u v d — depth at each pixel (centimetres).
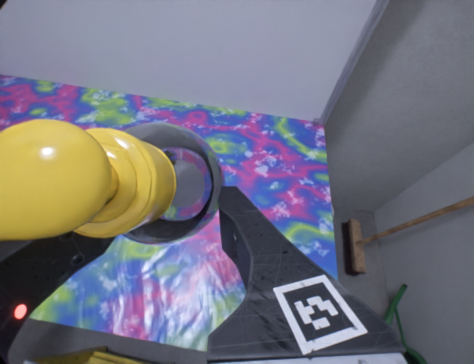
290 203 57.6
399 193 123.8
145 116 72.5
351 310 5.1
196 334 40.7
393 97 78.6
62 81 78.4
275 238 7.5
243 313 5.1
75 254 9.3
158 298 43.6
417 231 106.5
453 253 86.9
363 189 127.0
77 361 77.3
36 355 94.6
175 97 76.7
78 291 43.4
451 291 84.7
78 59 70.0
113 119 70.8
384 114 84.8
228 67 64.6
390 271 119.4
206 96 74.4
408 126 87.3
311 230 53.8
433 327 89.0
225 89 71.0
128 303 42.8
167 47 62.4
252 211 9.1
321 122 73.8
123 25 59.2
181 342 39.9
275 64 61.8
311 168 64.6
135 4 54.6
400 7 58.2
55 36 64.7
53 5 57.6
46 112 70.7
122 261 47.0
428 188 105.0
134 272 46.0
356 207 144.6
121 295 43.5
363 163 109.3
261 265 6.5
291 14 51.5
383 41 65.2
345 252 129.2
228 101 74.8
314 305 5.2
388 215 130.1
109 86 77.0
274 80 65.9
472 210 82.8
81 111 72.0
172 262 47.6
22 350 95.0
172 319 41.8
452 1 54.8
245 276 8.2
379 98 79.9
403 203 119.6
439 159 98.2
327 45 55.8
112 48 65.1
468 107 76.7
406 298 105.4
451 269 86.4
